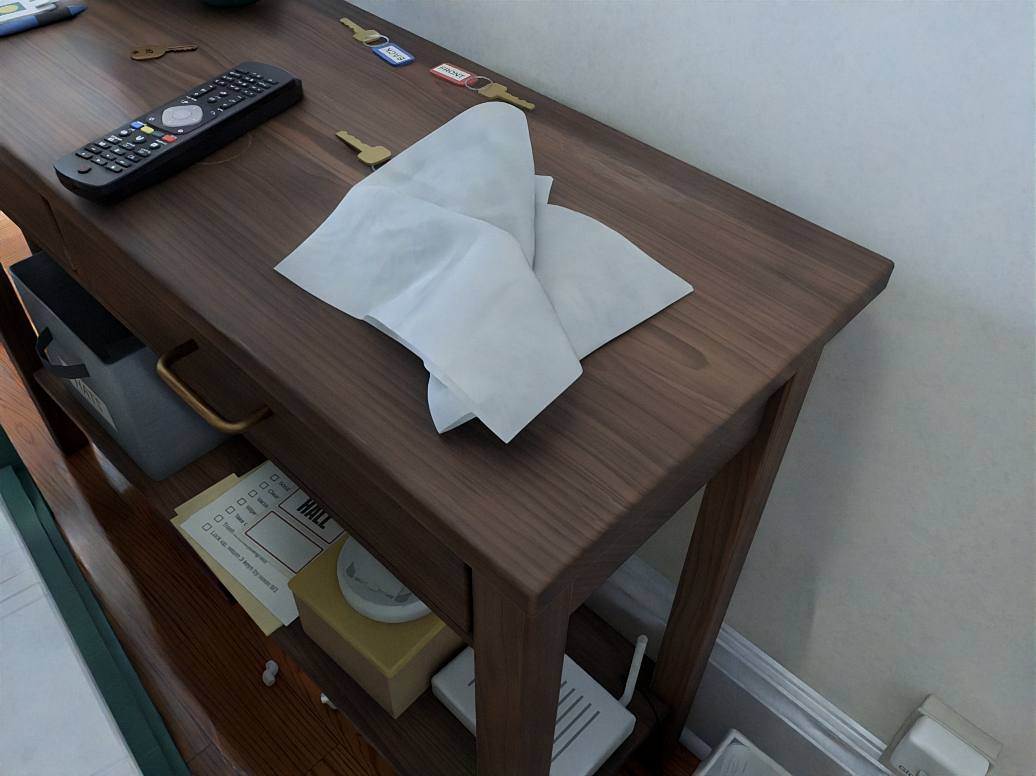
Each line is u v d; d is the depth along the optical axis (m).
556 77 0.747
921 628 0.776
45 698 0.333
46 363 1.114
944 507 0.690
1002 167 0.528
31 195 0.740
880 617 0.806
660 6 0.639
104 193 0.576
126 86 0.710
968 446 0.645
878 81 0.554
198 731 1.147
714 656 1.007
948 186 0.557
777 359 0.502
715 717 1.079
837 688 0.907
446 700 0.964
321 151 0.648
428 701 0.986
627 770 1.121
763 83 0.612
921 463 0.684
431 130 0.673
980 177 0.540
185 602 1.279
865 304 0.565
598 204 0.608
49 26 0.785
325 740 1.143
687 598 0.848
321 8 0.825
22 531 1.181
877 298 0.636
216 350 0.600
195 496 1.177
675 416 0.469
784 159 0.631
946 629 0.755
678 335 0.515
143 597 1.283
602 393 0.480
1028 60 0.489
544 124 0.683
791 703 0.951
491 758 0.628
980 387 0.614
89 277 0.744
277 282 0.541
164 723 1.042
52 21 0.785
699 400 0.478
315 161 0.638
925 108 0.542
